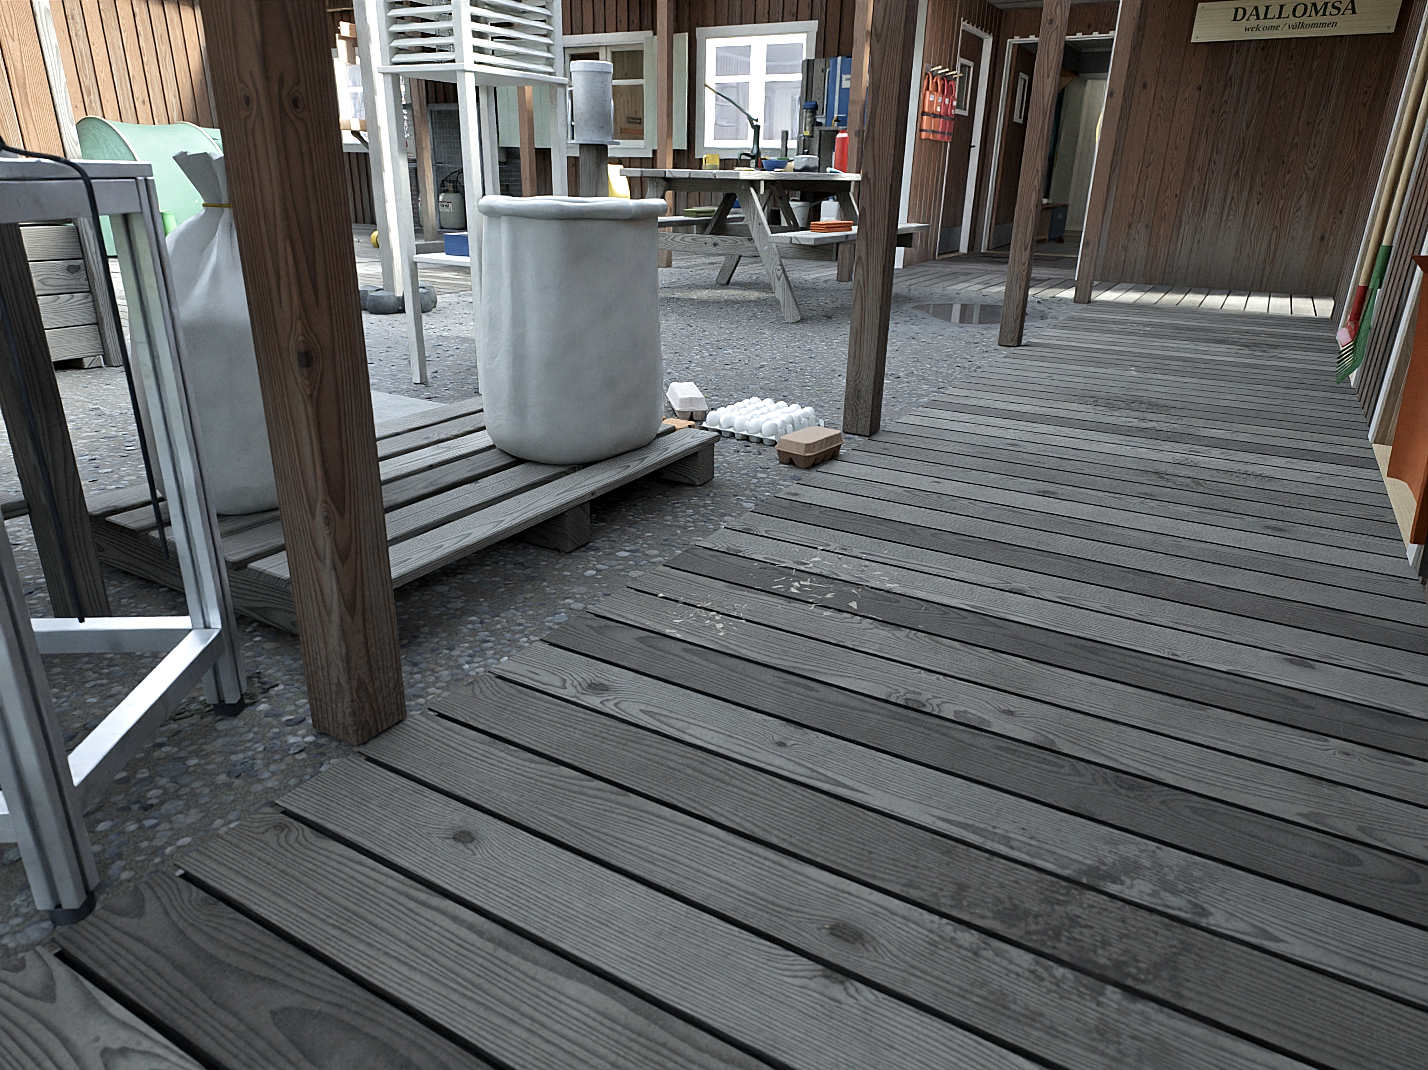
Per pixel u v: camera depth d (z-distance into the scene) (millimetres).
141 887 1000
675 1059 819
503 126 10024
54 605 1538
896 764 1234
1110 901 1009
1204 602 1733
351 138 11884
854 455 2594
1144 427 2956
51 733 900
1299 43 6182
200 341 1588
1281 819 1152
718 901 996
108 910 969
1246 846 1099
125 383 3240
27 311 1379
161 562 1679
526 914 973
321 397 1087
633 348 2058
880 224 2579
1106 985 905
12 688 851
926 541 1992
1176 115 6638
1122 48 5392
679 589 1736
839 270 6821
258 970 900
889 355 4047
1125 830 1125
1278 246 6565
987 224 9827
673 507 2169
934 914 996
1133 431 2906
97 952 918
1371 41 6002
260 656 1475
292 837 1077
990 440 2772
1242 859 1077
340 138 1042
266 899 987
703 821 1129
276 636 1538
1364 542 2042
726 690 1401
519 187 10606
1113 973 918
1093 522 2125
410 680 1415
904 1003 891
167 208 7223
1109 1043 845
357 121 4668
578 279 1922
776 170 5118
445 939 940
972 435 2822
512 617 1620
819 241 4534
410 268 3194
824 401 3220
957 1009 874
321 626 1199
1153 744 1292
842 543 1971
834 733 1299
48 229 3240
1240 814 1154
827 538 1996
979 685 1440
